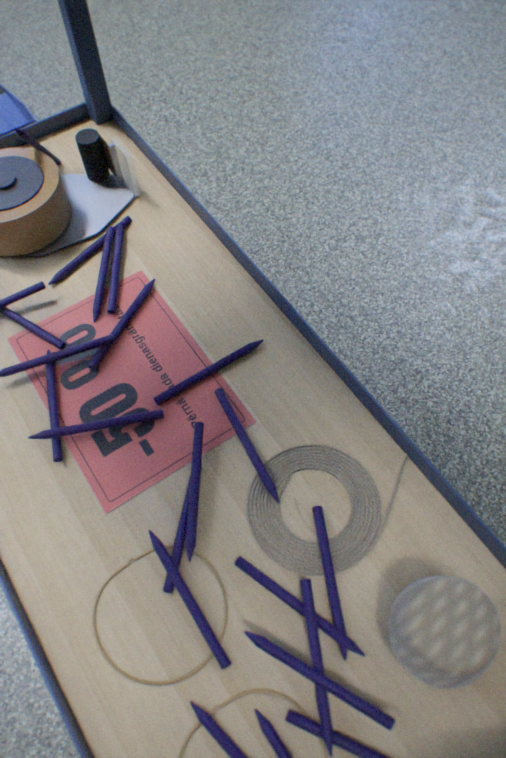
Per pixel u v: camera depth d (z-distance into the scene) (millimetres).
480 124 1045
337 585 472
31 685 621
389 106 1073
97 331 596
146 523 500
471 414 767
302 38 1183
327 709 415
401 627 403
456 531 491
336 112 1067
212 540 492
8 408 556
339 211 946
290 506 505
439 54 1149
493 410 769
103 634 458
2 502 511
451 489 489
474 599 399
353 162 1001
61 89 1117
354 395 556
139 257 643
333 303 858
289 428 540
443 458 738
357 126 1047
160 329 595
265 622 460
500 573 474
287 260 899
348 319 843
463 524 494
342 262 895
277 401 554
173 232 660
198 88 1109
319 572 476
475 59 1140
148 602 469
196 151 1022
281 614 462
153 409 552
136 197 688
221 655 441
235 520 500
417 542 488
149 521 501
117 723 427
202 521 500
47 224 627
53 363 572
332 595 461
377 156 1008
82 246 653
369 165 997
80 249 651
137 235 659
